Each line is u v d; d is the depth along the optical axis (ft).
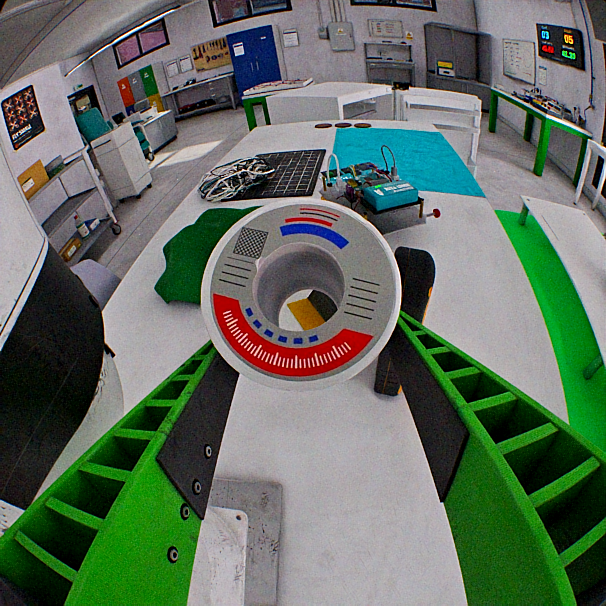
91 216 7.985
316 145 2.753
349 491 0.826
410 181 2.029
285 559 0.689
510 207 5.931
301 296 1.402
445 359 0.212
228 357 0.245
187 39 14.031
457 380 0.175
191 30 13.389
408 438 0.912
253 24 13.240
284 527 0.767
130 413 0.177
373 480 0.838
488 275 1.332
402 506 0.760
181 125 17.721
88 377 0.186
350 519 0.761
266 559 0.668
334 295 0.363
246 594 0.579
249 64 14.884
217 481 0.860
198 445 0.191
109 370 0.251
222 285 0.262
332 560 0.672
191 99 18.443
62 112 5.356
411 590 0.547
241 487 0.842
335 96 3.798
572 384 0.918
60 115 5.331
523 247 1.529
